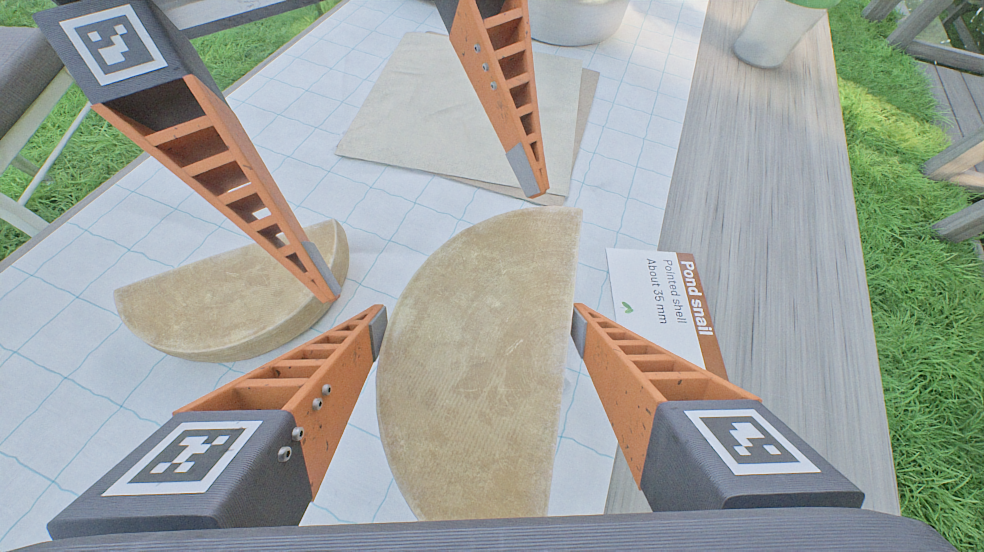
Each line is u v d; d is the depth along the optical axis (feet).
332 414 0.294
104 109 0.279
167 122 0.338
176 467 0.187
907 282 3.901
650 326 0.819
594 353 0.378
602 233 0.946
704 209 1.014
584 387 0.744
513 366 0.393
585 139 1.122
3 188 3.633
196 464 0.189
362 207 0.939
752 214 1.016
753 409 0.237
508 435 0.364
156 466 0.188
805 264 0.942
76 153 4.061
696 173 1.083
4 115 2.451
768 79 1.354
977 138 4.278
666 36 1.455
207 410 0.243
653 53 1.387
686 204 1.019
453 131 1.086
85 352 0.719
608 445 0.696
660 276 0.886
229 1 0.331
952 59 6.250
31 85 2.592
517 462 0.354
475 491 0.344
